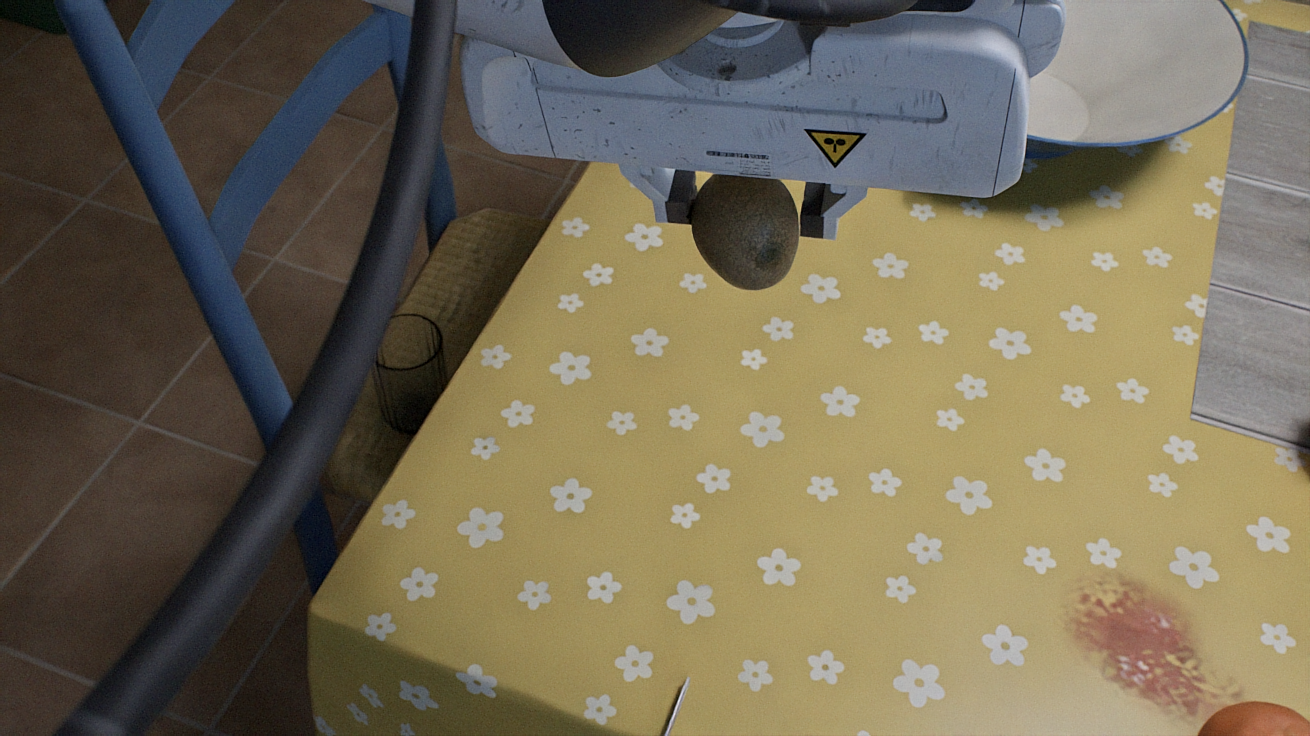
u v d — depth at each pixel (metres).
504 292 1.262
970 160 0.433
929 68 0.400
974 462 0.771
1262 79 1.021
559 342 0.823
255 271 1.881
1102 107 0.968
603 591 0.706
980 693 0.674
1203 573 0.726
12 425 1.689
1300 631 0.704
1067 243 0.896
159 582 1.544
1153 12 0.972
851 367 0.816
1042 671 0.683
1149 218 0.915
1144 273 0.879
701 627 0.694
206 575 0.111
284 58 2.209
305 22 2.277
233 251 1.003
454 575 0.710
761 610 0.701
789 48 0.409
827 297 0.856
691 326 0.835
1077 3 0.999
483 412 0.784
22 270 1.868
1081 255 0.888
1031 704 0.671
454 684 0.684
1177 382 0.816
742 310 0.846
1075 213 0.916
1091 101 0.979
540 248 0.878
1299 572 0.728
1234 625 0.705
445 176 1.303
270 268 1.886
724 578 0.714
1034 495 0.756
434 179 1.298
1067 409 0.799
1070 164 0.950
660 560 0.720
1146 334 0.842
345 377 0.129
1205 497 0.759
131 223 1.938
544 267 0.866
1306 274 0.881
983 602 0.709
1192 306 0.860
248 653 1.488
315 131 1.105
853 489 0.755
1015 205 0.920
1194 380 0.818
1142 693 0.676
